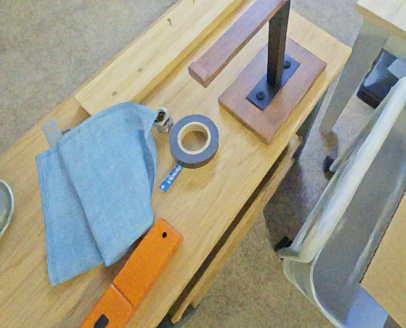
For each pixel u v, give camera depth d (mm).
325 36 553
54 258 381
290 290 960
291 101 472
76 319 359
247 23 296
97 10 1497
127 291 354
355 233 490
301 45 544
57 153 448
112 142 446
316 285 457
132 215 389
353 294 451
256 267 989
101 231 380
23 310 363
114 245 371
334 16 1482
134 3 1519
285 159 829
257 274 980
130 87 478
